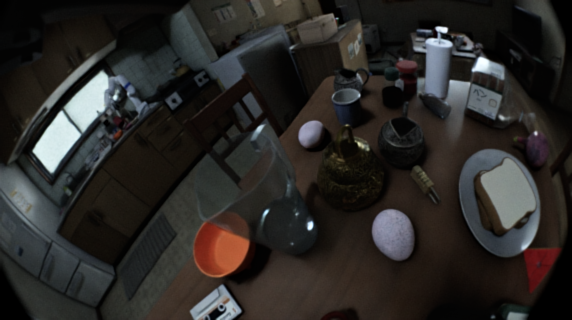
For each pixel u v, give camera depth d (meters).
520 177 0.099
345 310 0.161
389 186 0.273
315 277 0.215
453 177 0.218
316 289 0.200
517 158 0.140
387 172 0.294
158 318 0.198
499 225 0.095
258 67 1.143
